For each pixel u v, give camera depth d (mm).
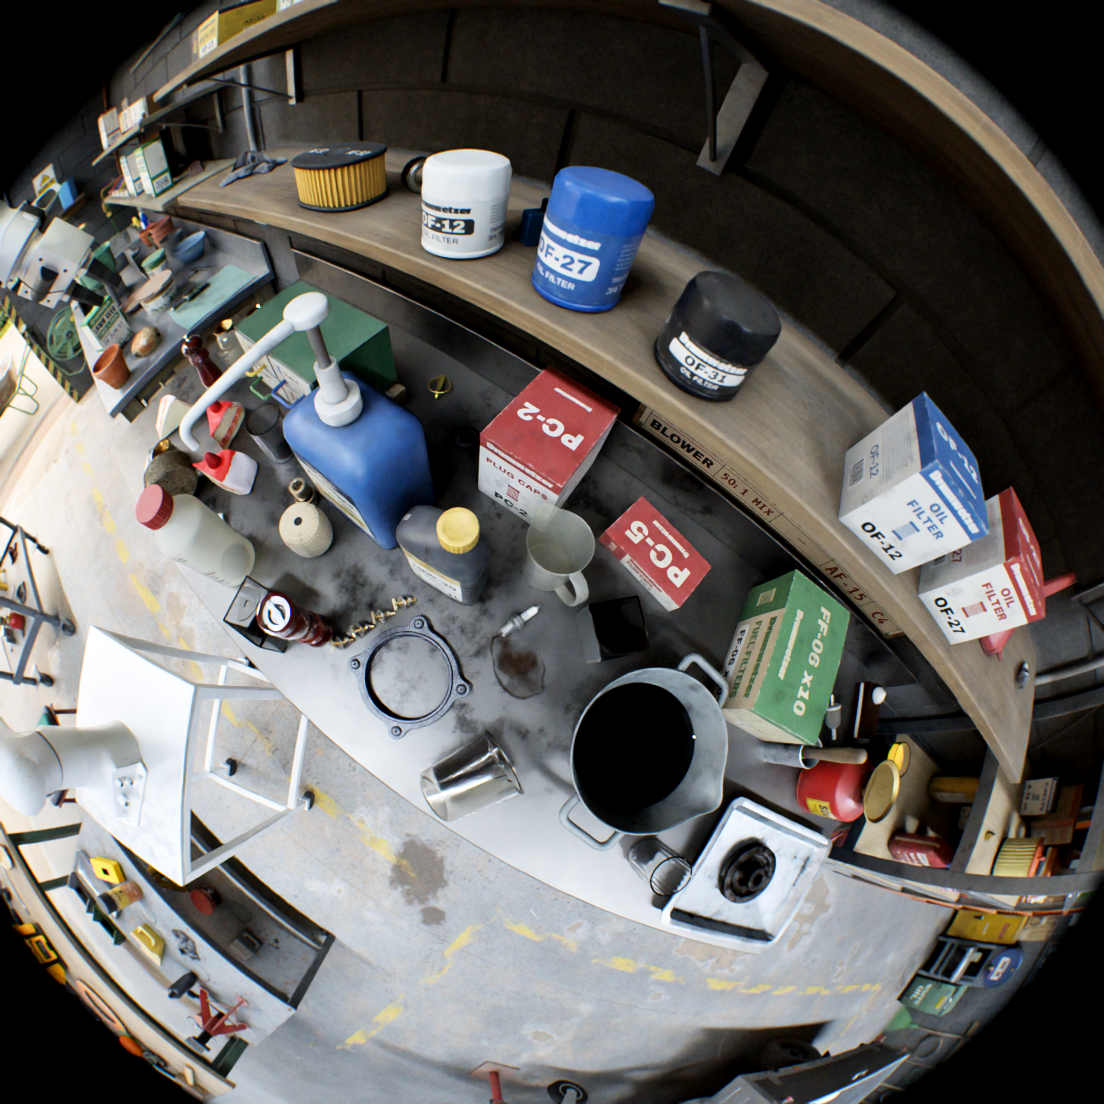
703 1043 823
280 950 739
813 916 1169
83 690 416
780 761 540
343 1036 654
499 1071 692
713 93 133
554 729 549
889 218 181
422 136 348
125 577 1179
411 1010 818
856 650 660
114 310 543
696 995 978
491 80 243
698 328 219
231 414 572
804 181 210
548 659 582
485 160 208
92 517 1199
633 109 230
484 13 143
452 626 574
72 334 958
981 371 212
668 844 510
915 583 258
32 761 143
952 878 285
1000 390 204
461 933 1024
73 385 1231
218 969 413
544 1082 674
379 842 1110
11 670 579
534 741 538
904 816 627
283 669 504
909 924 1109
